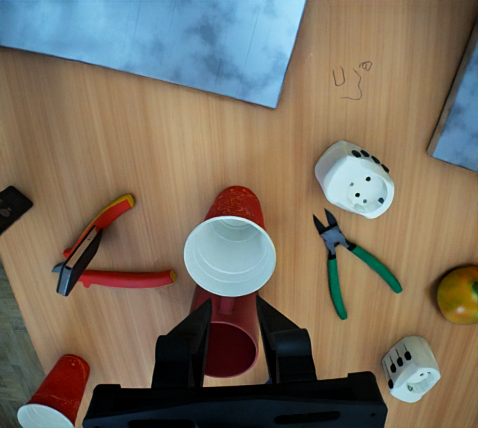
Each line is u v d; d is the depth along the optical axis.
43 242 0.480
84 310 0.522
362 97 0.391
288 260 0.473
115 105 0.406
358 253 0.454
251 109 0.402
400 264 0.469
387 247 0.461
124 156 0.429
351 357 0.534
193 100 0.401
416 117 0.396
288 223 0.453
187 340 0.218
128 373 0.568
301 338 0.216
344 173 0.364
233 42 0.359
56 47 0.365
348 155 0.360
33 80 0.397
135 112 0.408
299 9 0.343
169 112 0.407
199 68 0.370
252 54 0.362
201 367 0.248
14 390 1.764
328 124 0.405
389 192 0.370
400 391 0.481
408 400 0.488
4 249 0.488
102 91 0.400
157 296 0.504
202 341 0.262
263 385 0.198
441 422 0.593
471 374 0.545
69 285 0.376
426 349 0.490
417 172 0.421
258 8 0.345
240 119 0.407
